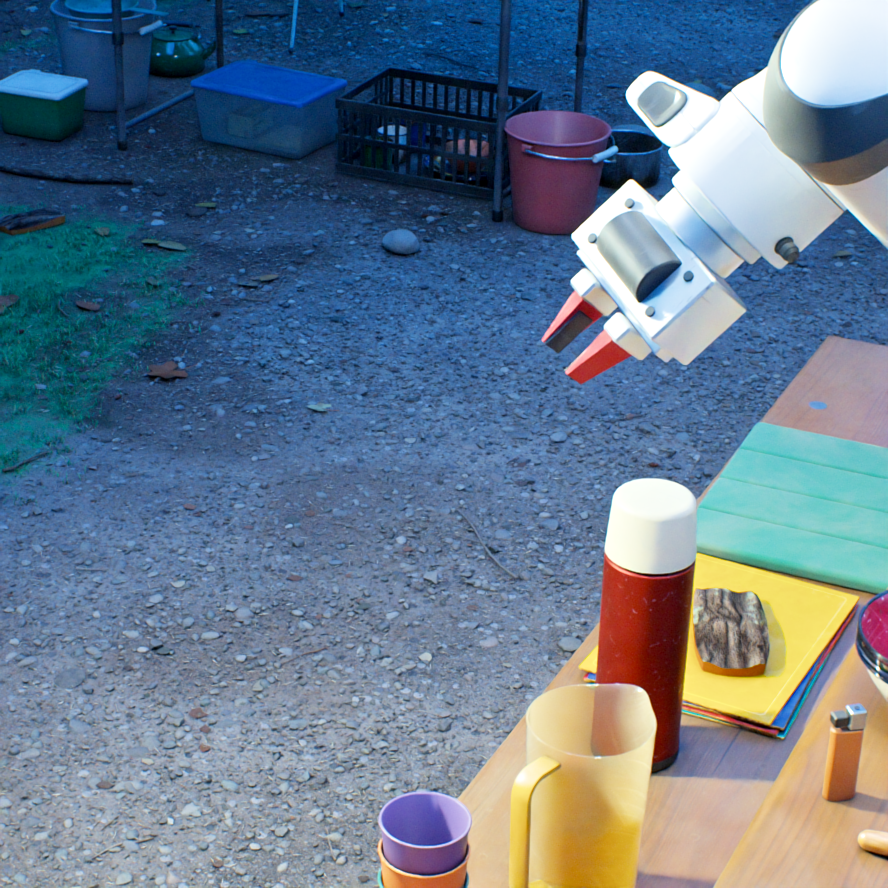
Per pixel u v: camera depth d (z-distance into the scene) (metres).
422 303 4.764
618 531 2.066
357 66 6.356
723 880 1.537
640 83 1.171
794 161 1.006
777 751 2.213
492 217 5.216
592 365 1.162
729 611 2.376
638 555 2.058
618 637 2.107
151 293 4.764
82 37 5.773
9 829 3.017
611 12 6.975
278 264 4.938
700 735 2.235
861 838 1.560
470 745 3.232
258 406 4.259
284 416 4.232
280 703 3.322
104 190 5.345
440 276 4.906
